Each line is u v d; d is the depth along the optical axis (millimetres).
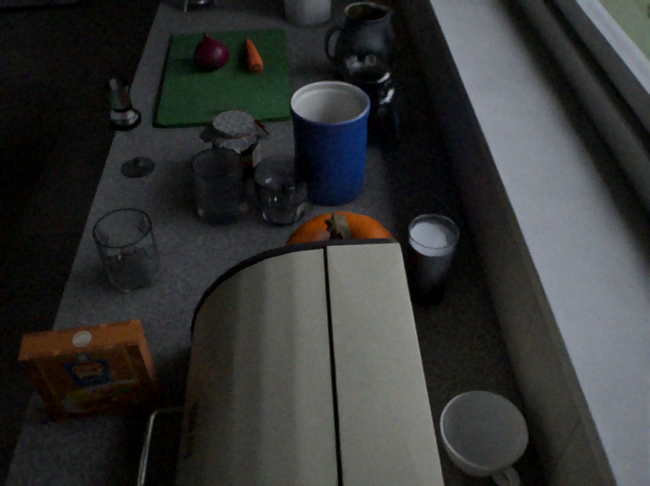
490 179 894
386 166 1139
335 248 729
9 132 2841
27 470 731
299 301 681
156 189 1099
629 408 589
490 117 938
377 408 581
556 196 808
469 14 1188
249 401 614
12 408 1826
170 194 1089
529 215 783
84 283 943
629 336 649
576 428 626
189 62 1395
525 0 1178
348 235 862
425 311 900
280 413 590
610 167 851
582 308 676
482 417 750
